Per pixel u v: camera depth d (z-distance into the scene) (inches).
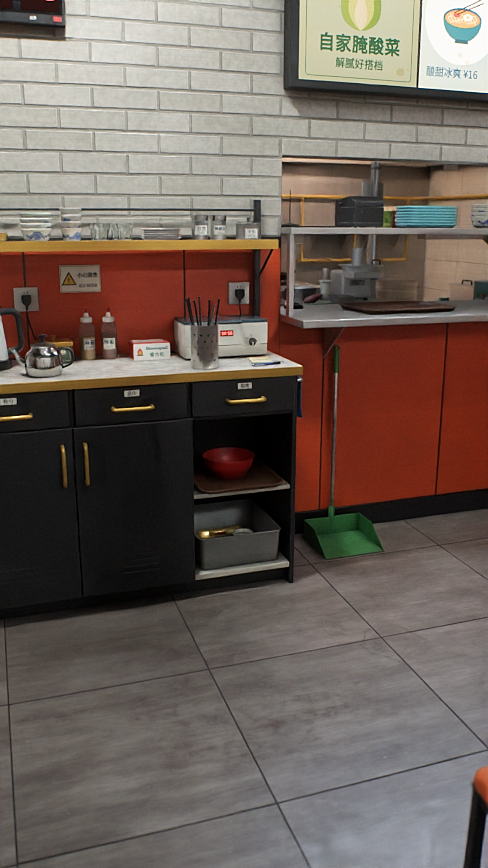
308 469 130.09
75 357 111.55
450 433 137.57
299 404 112.39
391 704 84.88
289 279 116.68
